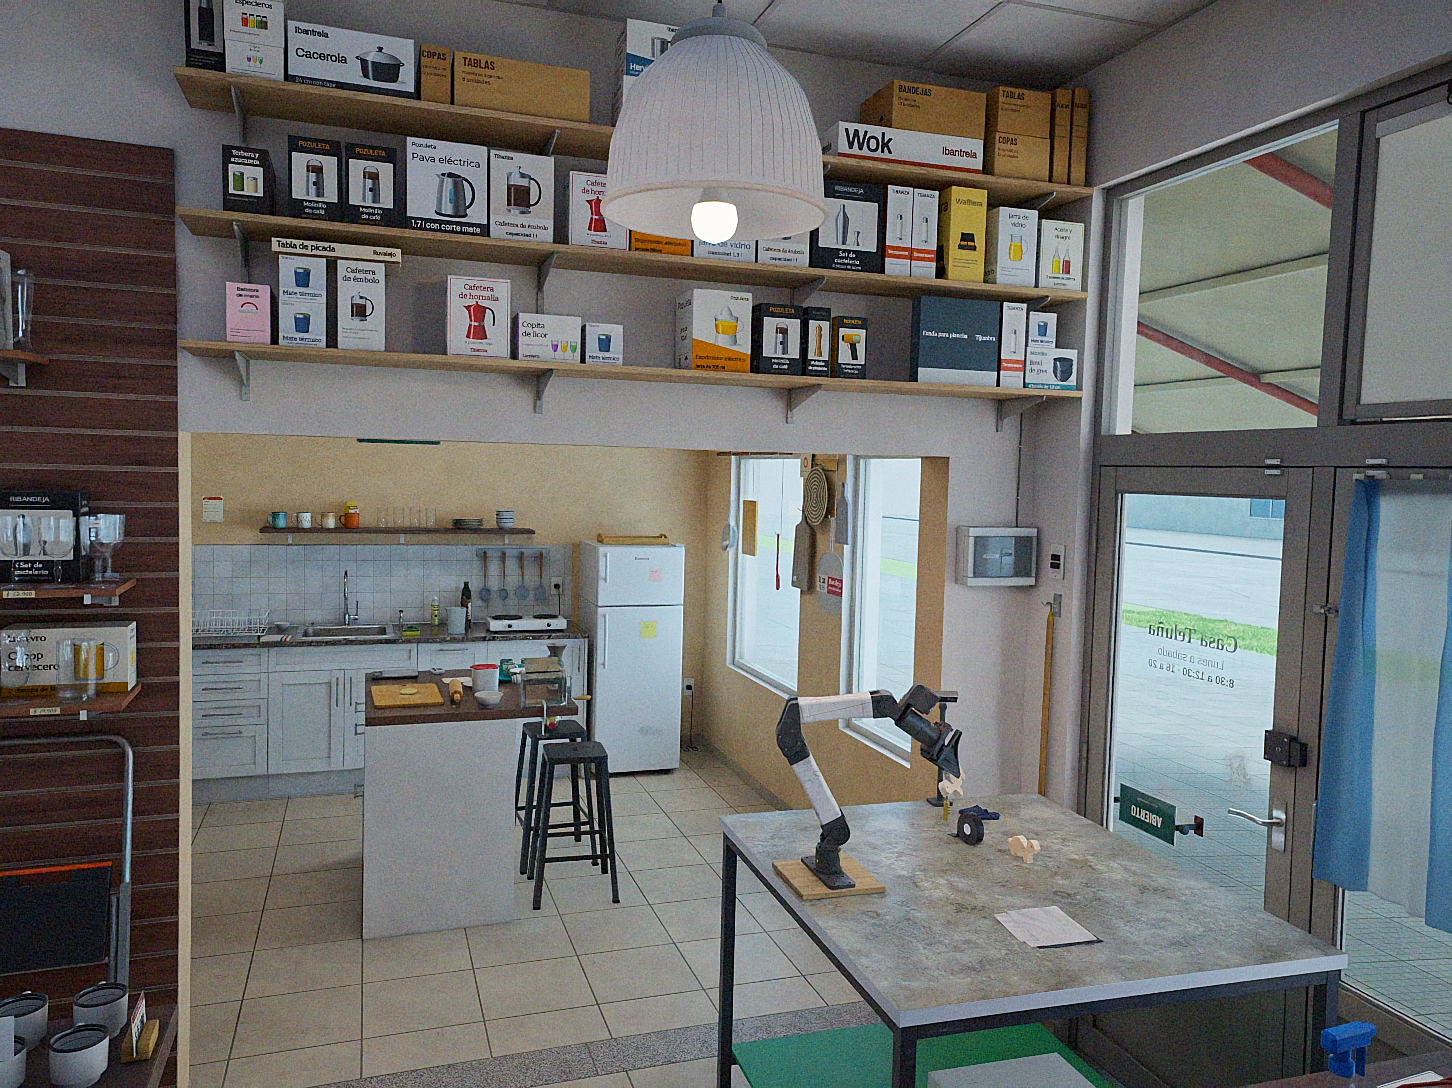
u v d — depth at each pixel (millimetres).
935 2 3053
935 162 3306
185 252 2899
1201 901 2623
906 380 3614
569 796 6275
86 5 2793
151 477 2892
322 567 6626
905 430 3625
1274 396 5246
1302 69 2743
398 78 2795
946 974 2198
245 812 5882
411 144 2814
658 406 3344
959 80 3600
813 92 3438
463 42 3088
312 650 6100
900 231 3280
